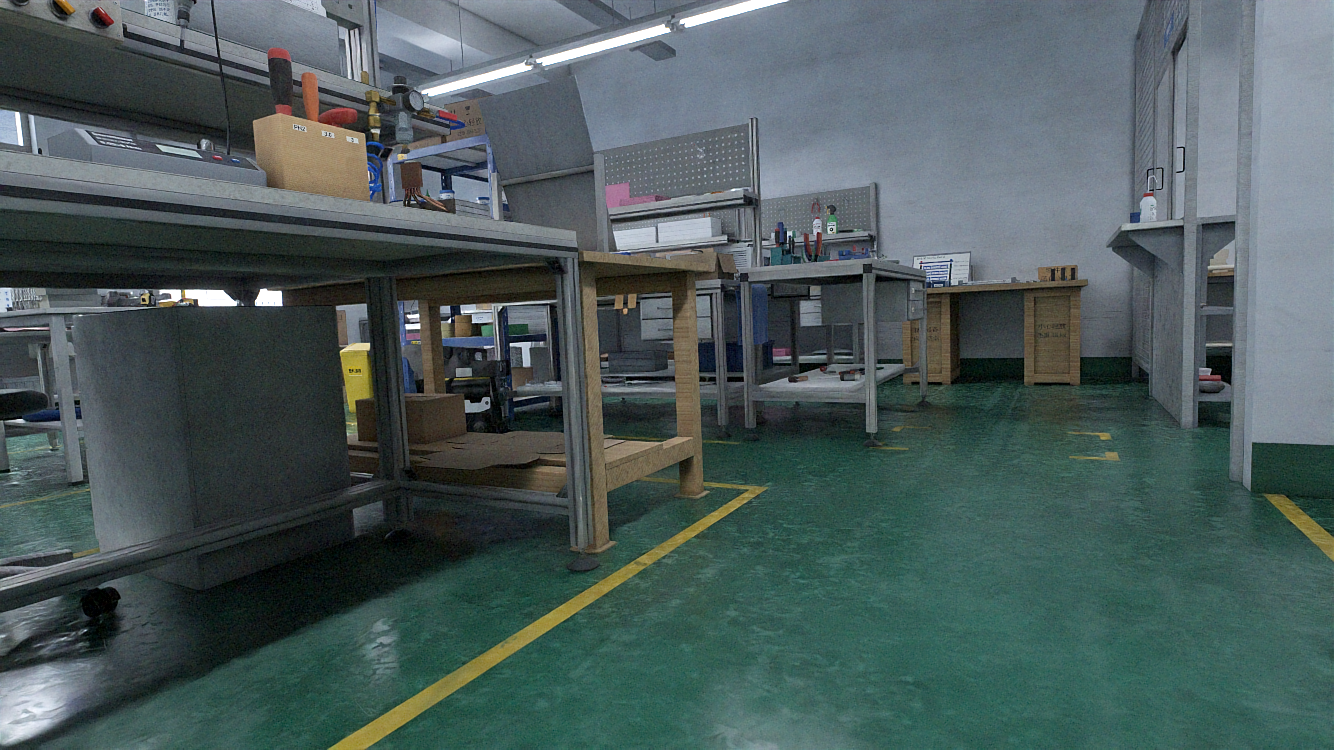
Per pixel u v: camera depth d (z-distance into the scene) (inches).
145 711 44.38
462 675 47.14
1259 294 79.89
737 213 257.67
